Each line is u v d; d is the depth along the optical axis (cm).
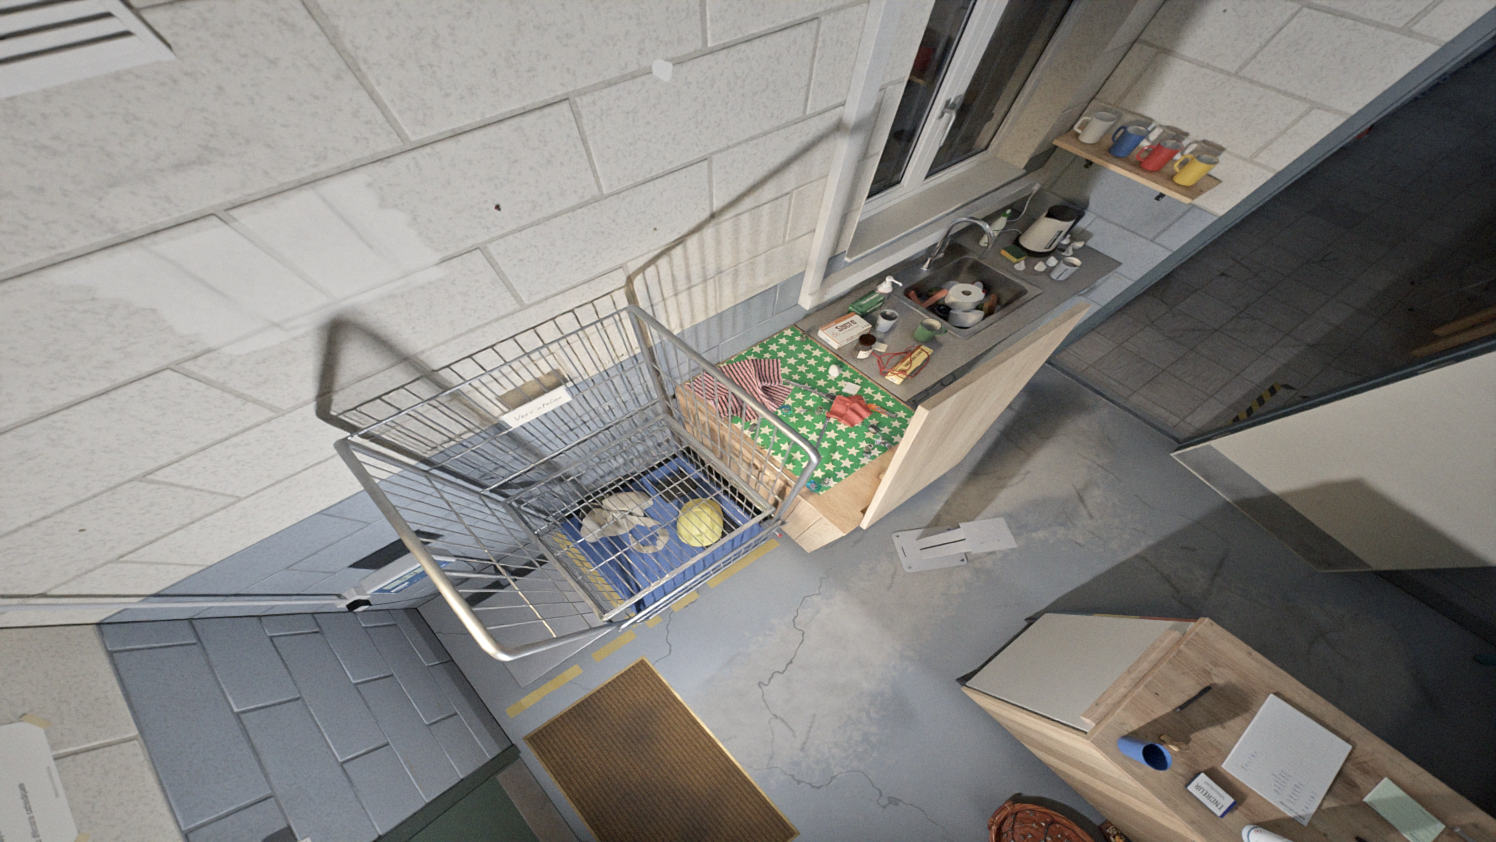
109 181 54.4
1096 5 153.2
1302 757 131.0
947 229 194.1
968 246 224.7
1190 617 229.8
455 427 128.9
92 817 86.7
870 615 228.9
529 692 212.4
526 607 222.1
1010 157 204.0
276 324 78.5
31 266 56.8
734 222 124.3
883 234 183.7
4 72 44.0
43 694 94.9
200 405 82.8
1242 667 141.8
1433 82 297.1
